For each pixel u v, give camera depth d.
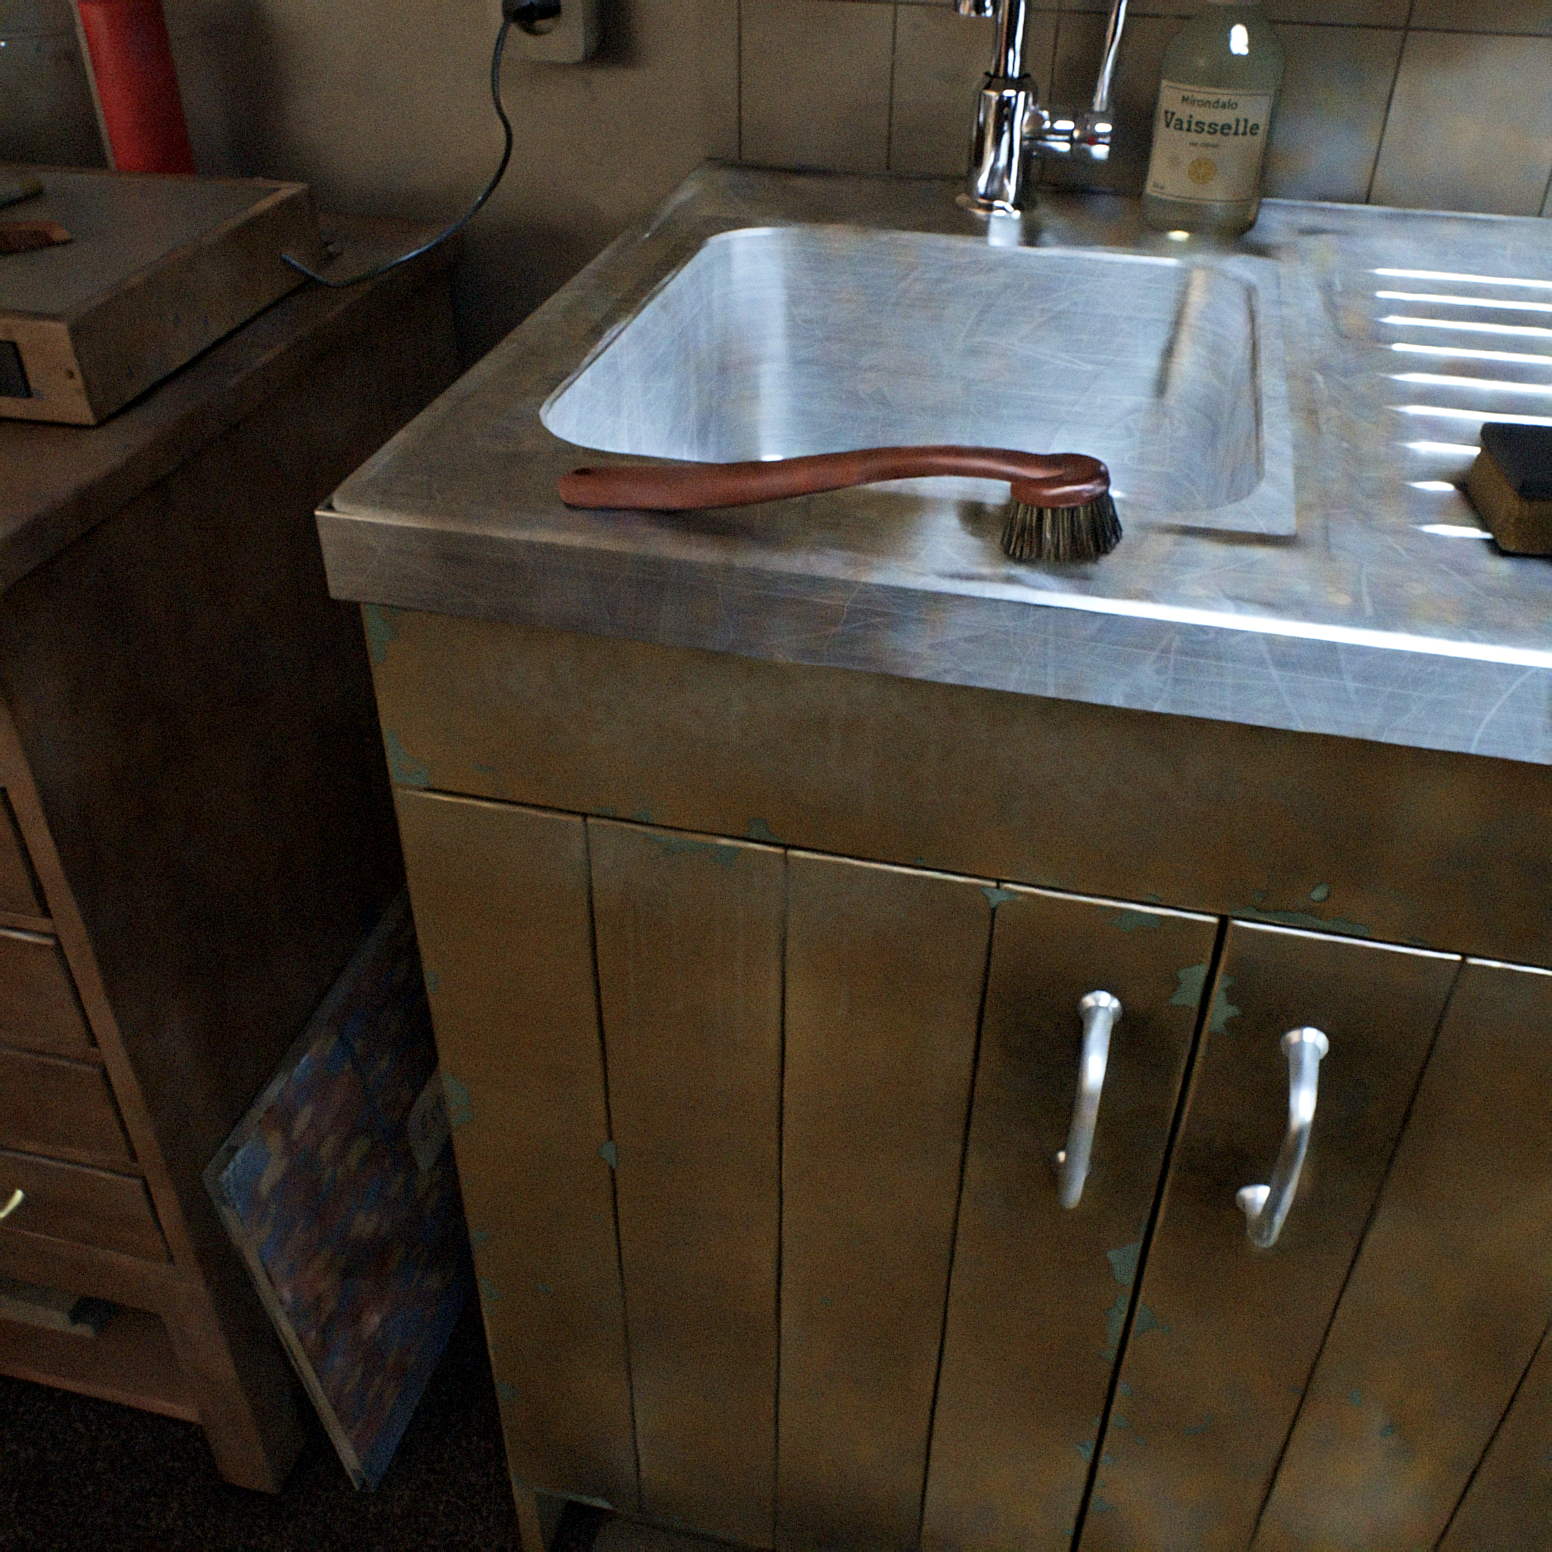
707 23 1.048
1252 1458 0.886
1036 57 1.011
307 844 1.103
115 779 0.871
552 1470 1.090
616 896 0.751
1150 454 0.978
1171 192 0.944
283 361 0.956
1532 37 0.938
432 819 0.751
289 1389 1.206
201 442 0.884
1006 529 0.608
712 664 0.658
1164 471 0.976
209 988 1.002
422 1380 1.286
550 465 0.671
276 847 1.061
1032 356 0.967
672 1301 0.936
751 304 0.985
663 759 0.695
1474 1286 0.762
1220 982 0.690
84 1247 1.066
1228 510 0.640
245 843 1.020
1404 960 0.659
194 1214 1.026
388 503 0.635
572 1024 0.813
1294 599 0.578
